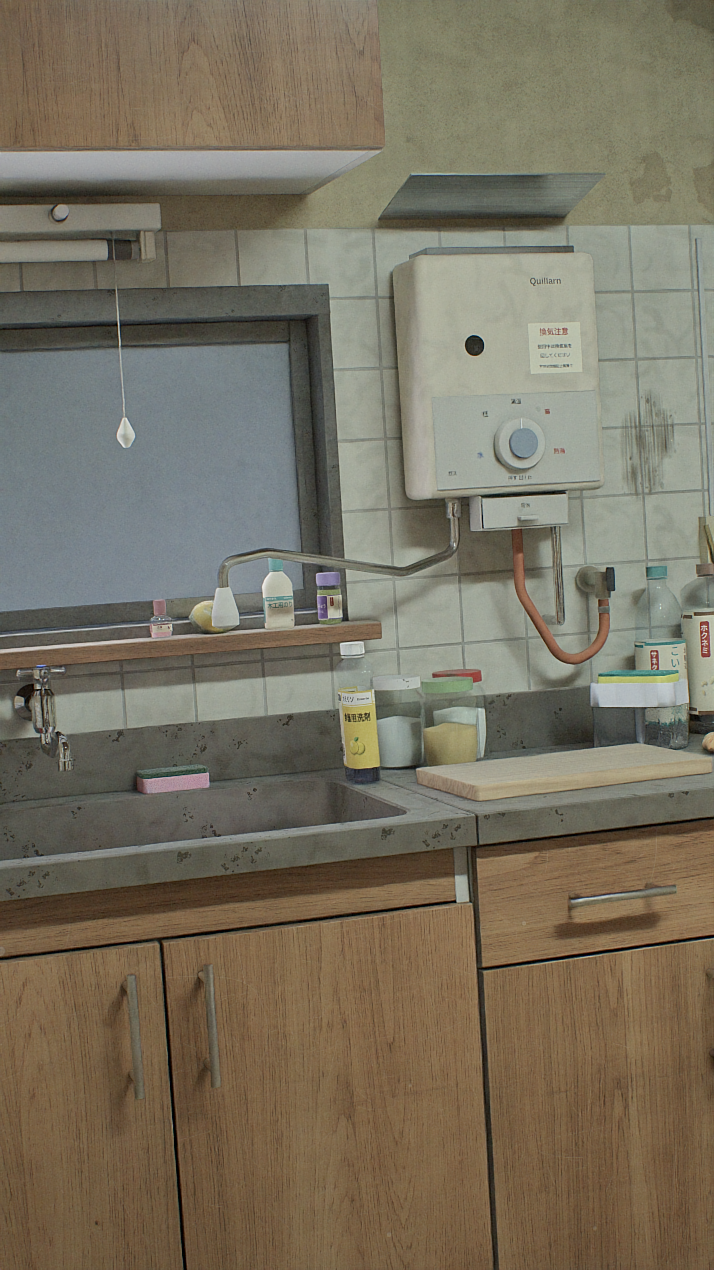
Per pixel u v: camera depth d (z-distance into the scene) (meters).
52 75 2.412
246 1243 2.386
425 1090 2.451
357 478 2.944
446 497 2.862
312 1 2.513
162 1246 2.353
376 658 2.967
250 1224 2.387
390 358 2.951
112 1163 2.328
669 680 2.886
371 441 2.948
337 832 2.377
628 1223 2.551
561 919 2.499
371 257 2.934
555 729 3.044
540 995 2.495
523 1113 2.495
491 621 3.023
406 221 2.949
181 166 2.599
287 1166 2.398
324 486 2.944
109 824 2.762
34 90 2.406
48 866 2.267
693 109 3.092
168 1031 2.349
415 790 2.664
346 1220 2.426
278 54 2.502
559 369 2.897
